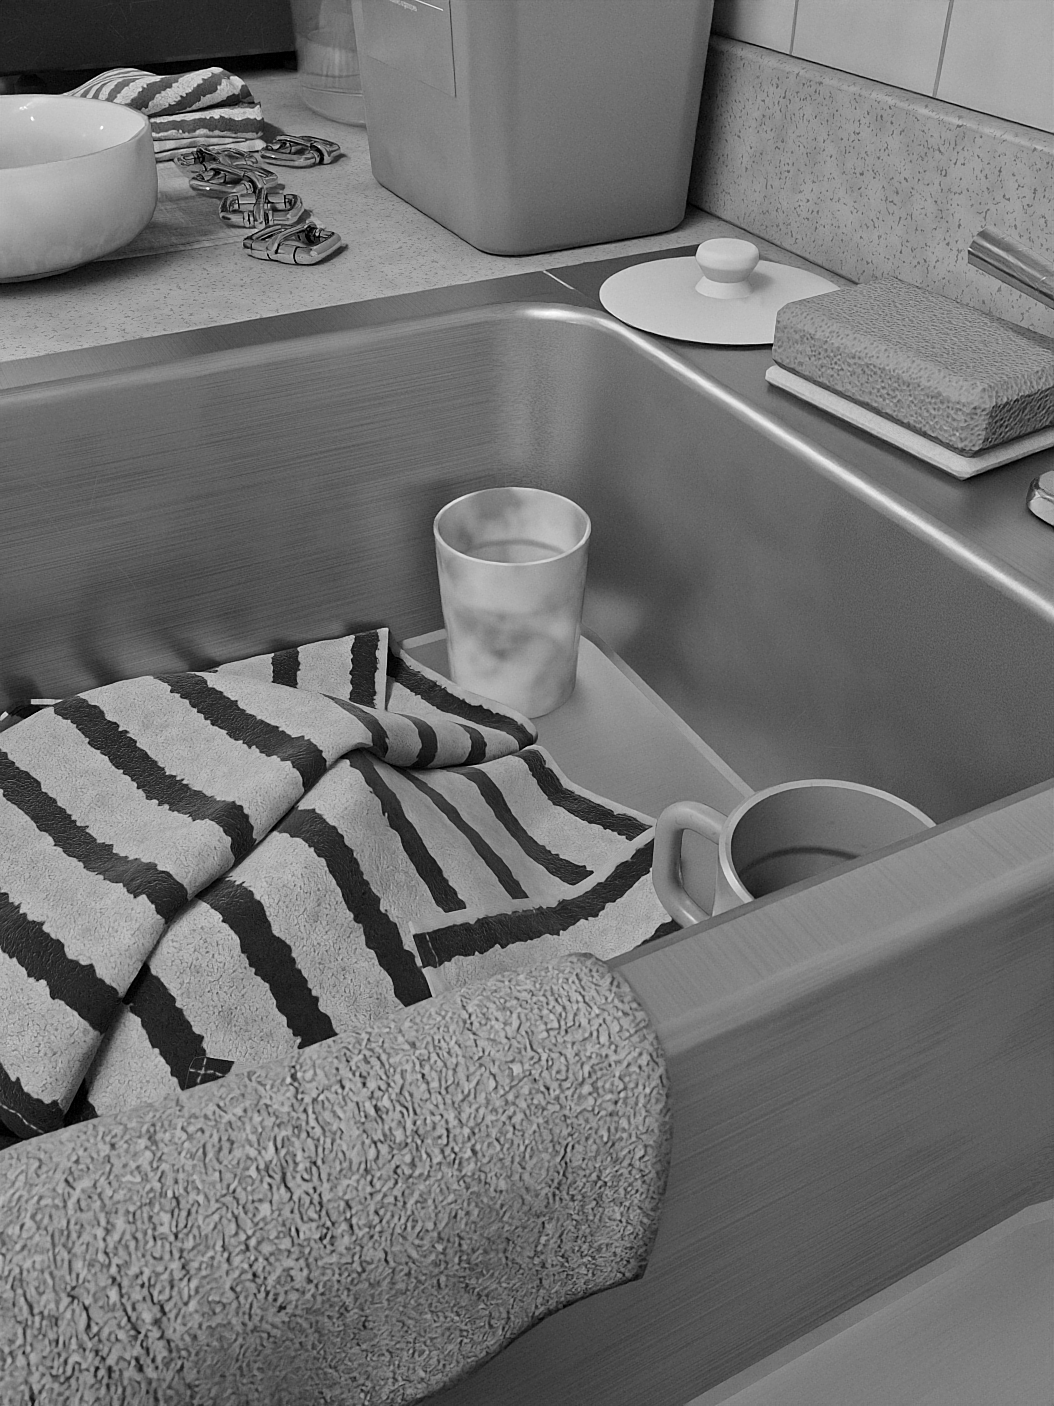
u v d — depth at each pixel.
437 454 0.636
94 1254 0.219
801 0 0.638
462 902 0.494
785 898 0.299
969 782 0.459
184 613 0.618
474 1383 0.308
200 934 0.423
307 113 0.929
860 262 0.634
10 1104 0.401
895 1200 0.373
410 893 0.476
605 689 0.664
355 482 0.623
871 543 0.470
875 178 0.608
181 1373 0.229
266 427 0.585
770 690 0.559
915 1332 0.397
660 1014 0.271
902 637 0.469
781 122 0.657
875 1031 0.306
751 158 0.686
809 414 0.512
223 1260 0.226
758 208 0.693
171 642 0.623
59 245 0.605
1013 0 0.528
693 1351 0.364
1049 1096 0.387
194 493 0.586
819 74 0.627
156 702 0.521
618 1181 0.270
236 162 0.785
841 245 0.642
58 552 0.570
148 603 0.605
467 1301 0.276
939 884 0.303
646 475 0.604
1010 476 0.470
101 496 0.565
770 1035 0.282
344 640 0.659
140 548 0.588
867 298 0.519
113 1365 0.219
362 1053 0.254
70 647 0.599
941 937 0.297
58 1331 0.215
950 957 0.303
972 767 0.455
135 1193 0.225
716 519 0.560
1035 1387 0.384
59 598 0.583
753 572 0.545
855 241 0.633
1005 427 0.460
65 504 0.560
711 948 0.286
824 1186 0.343
